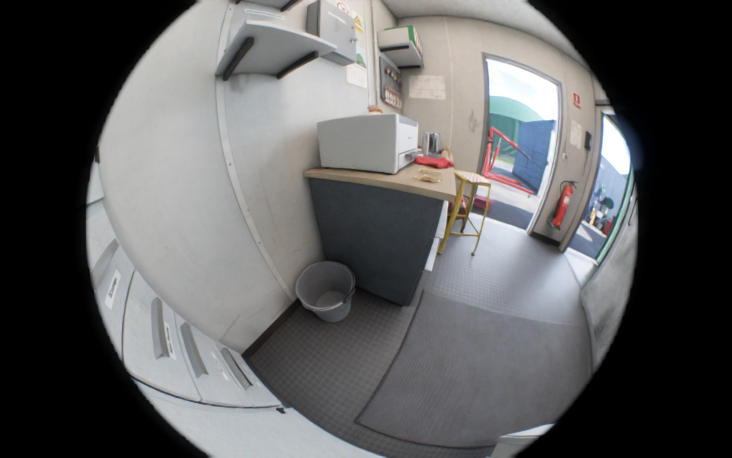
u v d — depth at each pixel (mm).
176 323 169
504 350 447
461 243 1296
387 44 679
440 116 1306
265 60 230
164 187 181
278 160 533
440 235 531
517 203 2079
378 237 641
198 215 307
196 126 214
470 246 1249
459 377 424
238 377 241
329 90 603
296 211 696
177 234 245
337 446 138
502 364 382
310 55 270
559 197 805
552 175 790
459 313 746
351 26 375
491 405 207
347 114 787
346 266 827
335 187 624
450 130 1332
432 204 451
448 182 479
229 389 155
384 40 660
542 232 1115
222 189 368
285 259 699
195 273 309
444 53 821
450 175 561
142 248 122
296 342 658
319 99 581
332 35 347
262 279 591
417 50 757
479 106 1007
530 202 2165
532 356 307
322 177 612
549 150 1723
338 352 630
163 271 192
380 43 692
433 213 464
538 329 426
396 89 1191
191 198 275
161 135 119
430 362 538
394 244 615
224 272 419
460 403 296
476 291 854
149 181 127
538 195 2487
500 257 1076
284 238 669
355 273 878
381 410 355
